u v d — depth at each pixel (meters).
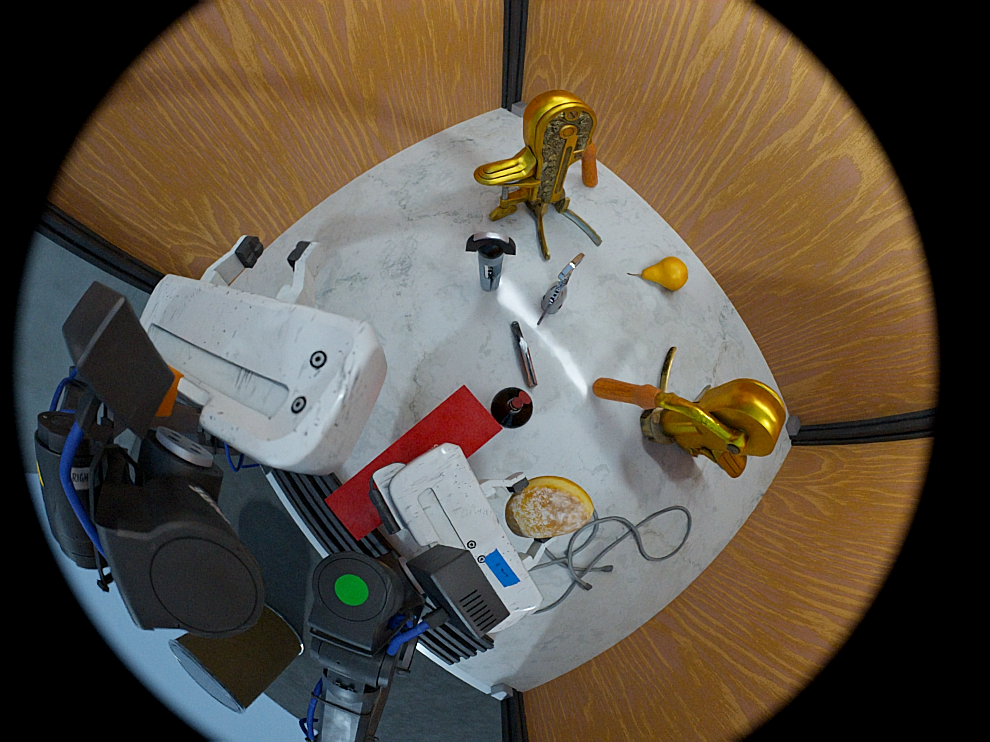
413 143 0.645
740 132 0.248
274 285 0.594
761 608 0.219
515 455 0.525
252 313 0.127
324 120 0.424
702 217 0.487
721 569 0.413
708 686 0.147
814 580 0.147
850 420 0.272
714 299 0.562
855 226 0.126
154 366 0.066
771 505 0.424
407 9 0.242
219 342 0.120
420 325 0.567
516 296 0.571
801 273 0.315
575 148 0.407
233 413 0.104
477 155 0.635
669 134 0.395
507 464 0.523
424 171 0.630
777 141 0.189
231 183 0.390
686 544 0.477
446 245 0.592
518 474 0.293
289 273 0.597
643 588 0.466
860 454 0.207
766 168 0.254
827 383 0.339
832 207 0.160
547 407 0.537
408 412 0.542
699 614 0.346
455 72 0.478
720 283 0.560
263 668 0.712
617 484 0.510
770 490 0.465
